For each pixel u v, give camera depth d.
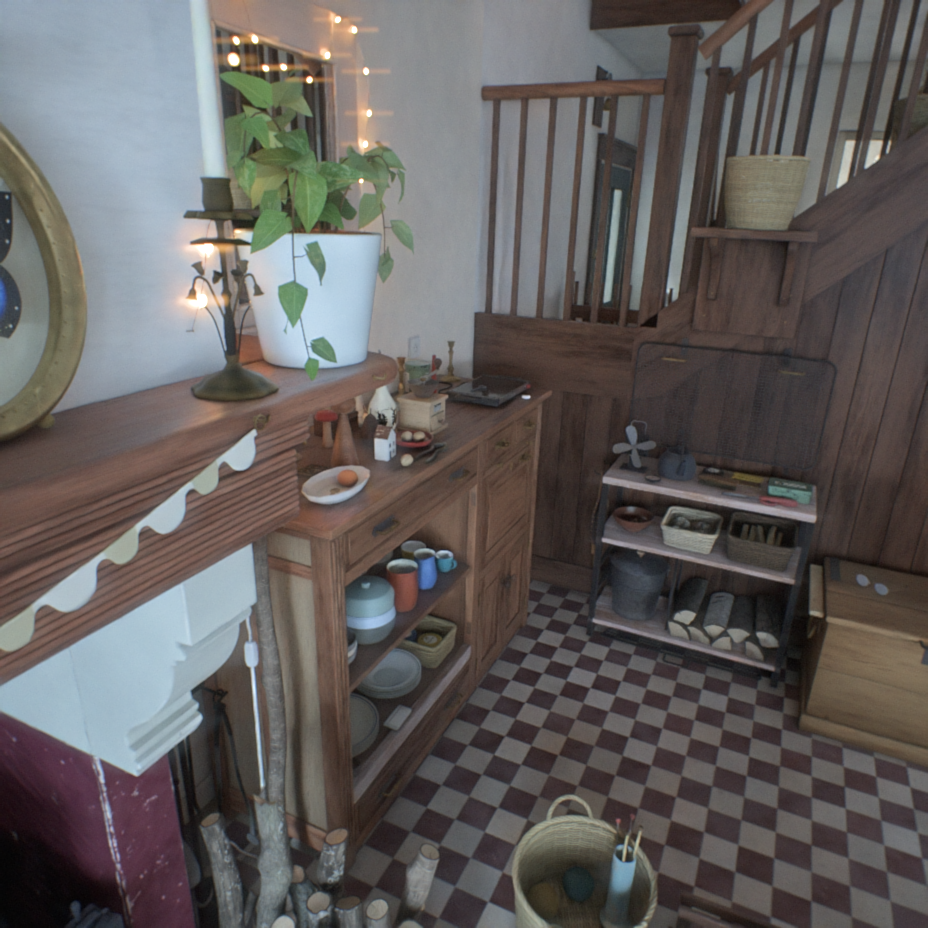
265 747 1.881
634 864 1.700
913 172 2.317
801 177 2.259
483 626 2.603
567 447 3.186
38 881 1.368
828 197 2.441
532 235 3.651
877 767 2.357
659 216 2.697
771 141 4.864
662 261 2.744
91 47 0.645
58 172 0.638
